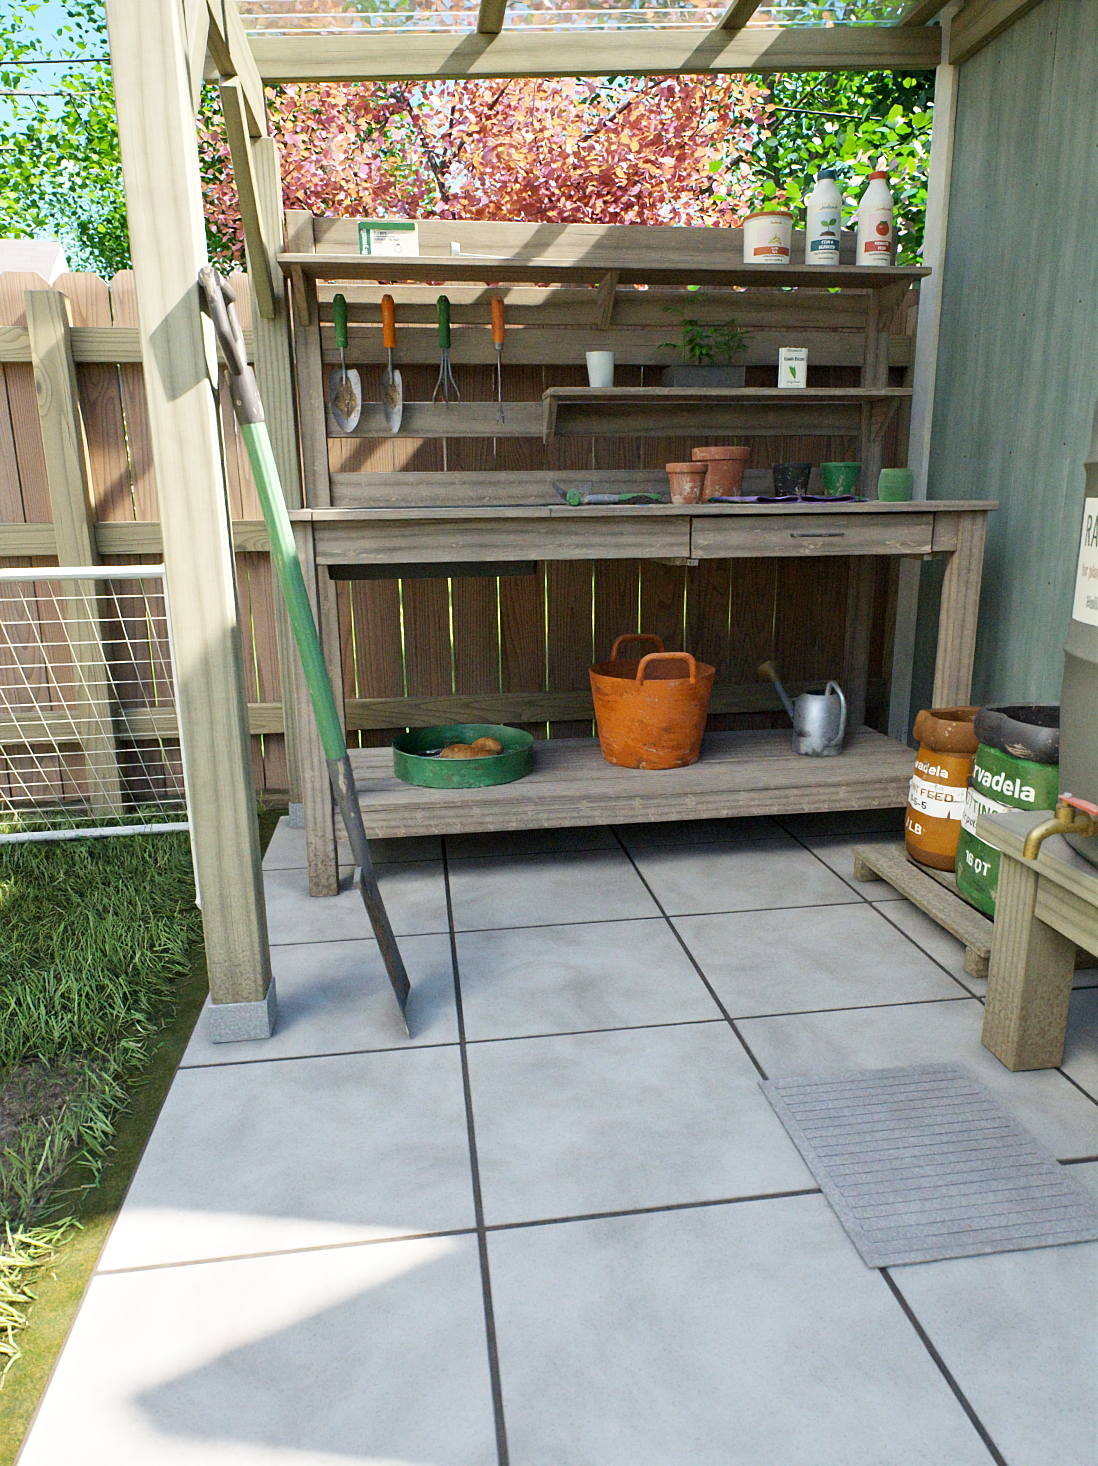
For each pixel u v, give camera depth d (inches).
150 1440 37.31
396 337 98.35
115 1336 41.99
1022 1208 48.47
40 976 74.40
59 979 73.89
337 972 74.10
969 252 99.04
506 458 111.91
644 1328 42.06
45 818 107.10
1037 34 87.13
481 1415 38.15
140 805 108.94
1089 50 80.76
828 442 116.89
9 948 77.05
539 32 94.24
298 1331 42.12
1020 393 91.93
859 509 86.13
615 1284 44.43
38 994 67.66
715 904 85.49
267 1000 64.68
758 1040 64.10
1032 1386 39.11
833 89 664.49
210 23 69.40
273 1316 42.91
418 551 82.64
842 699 97.85
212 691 59.28
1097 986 70.75
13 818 109.23
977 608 90.73
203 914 62.55
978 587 90.25
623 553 85.17
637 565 117.02
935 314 104.82
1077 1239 46.50
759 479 107.05
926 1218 47.89
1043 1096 57.77
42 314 98.64
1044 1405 38.29
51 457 101.88
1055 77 85.04
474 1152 53.67
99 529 106.07
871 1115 55.96
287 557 59.10
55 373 100.07
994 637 97.82
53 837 103.79
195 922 82.58
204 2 64.91
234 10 77.52
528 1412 38.26
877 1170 51.33
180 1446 37.06
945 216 102.53
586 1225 48.05
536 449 112.15
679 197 285.86
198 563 57.41
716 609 119.69
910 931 79.76
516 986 71.68
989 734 74.73
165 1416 38.28
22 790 112.97
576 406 102.45
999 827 58.41
